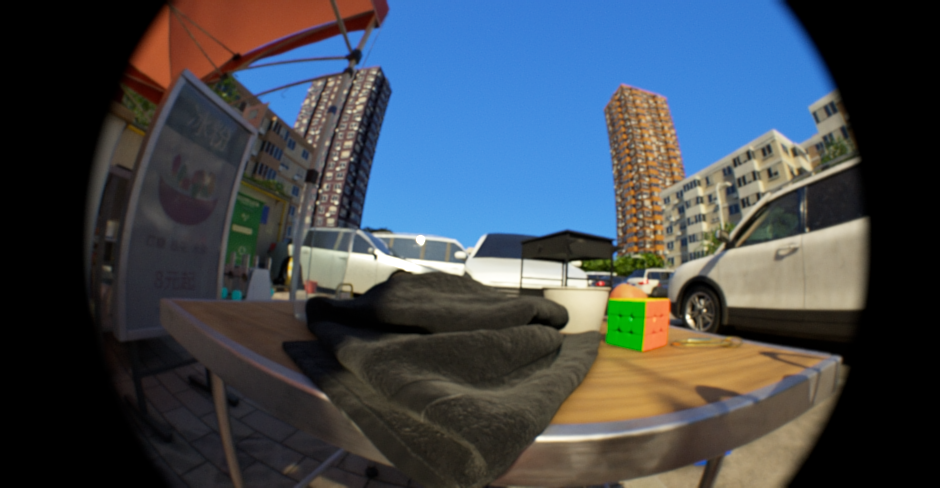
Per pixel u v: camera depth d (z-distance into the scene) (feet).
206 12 2.153
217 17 2.443
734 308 5.352
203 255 1.892
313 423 0.314
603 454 0.255
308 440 1.822
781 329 3.402
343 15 3.550
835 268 1.901
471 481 0.205
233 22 2.762
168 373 1.553
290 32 3.613
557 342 0.568
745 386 0.280
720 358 0.481
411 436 0.260
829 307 1.953
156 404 0.960
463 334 0.434
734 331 7.094
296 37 3.473
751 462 0.979
